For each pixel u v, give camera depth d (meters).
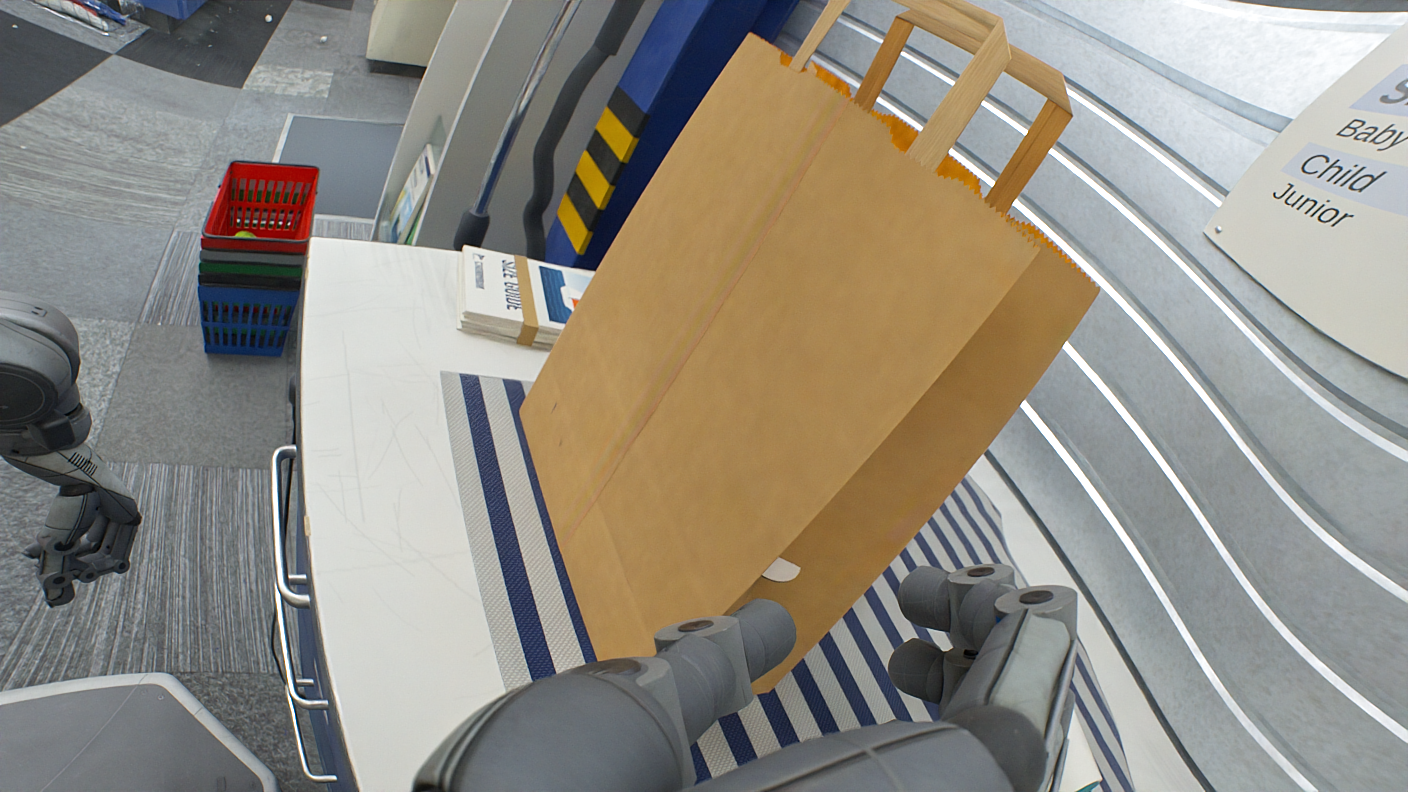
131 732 0.613
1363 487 0.426
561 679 0.087
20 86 1.758
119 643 0.850
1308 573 0.452
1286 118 0.472
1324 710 0.437
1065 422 0.698
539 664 0.333
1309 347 0.459
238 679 0.938
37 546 0.441
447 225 1.381
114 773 0.583
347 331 0.441
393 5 3.011
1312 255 0.452
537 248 0.876
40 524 0.911
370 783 0.241
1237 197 0.503
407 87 3.295
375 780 0.243
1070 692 0.121
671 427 0.325
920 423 0.273
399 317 0.479
